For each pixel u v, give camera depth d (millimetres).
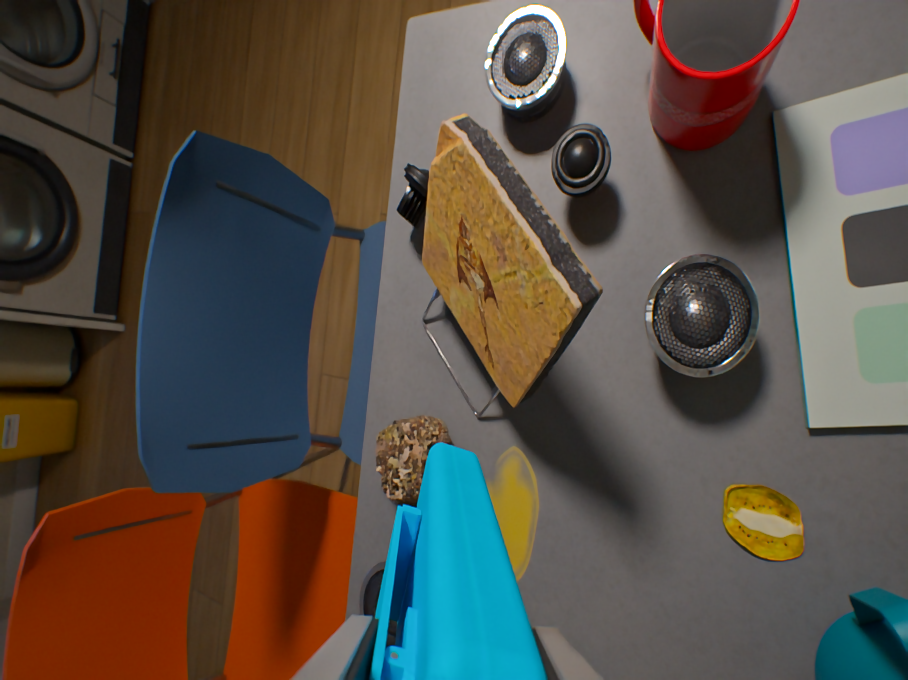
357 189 1413
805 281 313
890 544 291
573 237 391
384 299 474
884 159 297
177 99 1850
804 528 311
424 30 469
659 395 355
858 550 298
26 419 1877
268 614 904
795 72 326
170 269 548
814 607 306
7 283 1569
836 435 306
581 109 393
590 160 346
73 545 676
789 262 318
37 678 658
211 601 1611
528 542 394
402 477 406
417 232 461
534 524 393
